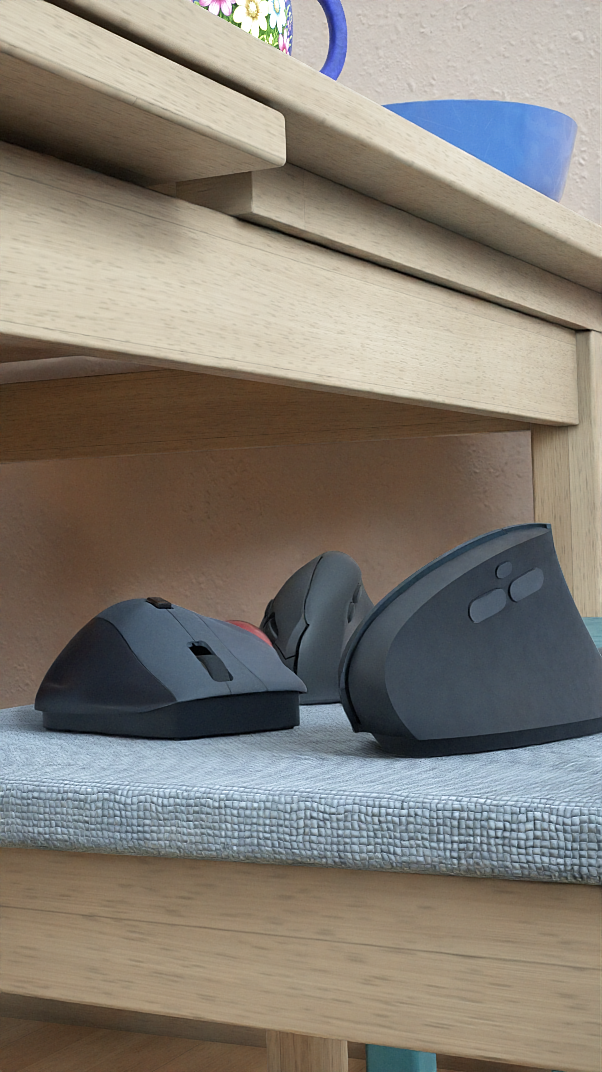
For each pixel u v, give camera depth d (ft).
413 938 1.523
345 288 3.226
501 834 1.424
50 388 5.461
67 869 1.725
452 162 3.174
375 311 3.354
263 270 2.916
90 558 5.890
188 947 1.650
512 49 5.169
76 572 5.917
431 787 1.509
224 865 1.627
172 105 2.235
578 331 4.604
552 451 4.637
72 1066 5.436
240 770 1.665
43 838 1.639
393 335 3.434
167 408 5.264
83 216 2.410
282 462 5.546
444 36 5.268
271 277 2.943
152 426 5.290
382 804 1.478
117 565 5.840
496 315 4.012
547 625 1.819
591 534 4.591
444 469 5.290
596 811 1.391
